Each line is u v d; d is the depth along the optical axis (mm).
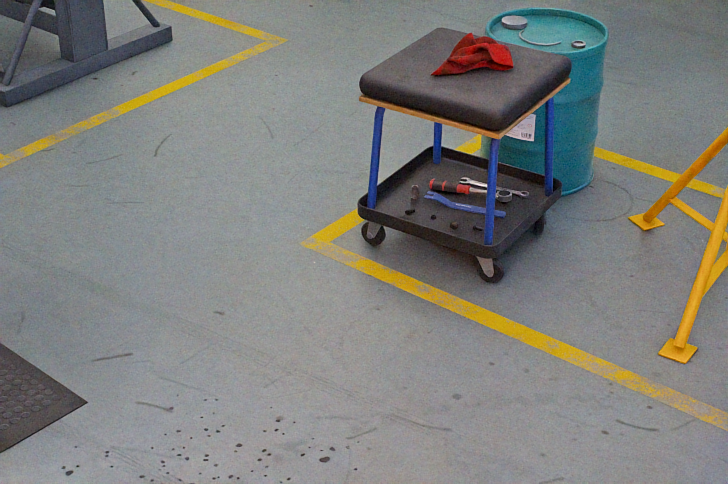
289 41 3986
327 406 2426
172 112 3540
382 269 2844
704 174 3235
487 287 2783
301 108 3565
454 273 2831
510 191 2918
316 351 2578
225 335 2625
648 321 2673
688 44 3974
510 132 3068
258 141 3388
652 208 2972
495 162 2641
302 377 2503
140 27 3949
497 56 2702
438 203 2922
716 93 3660
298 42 3979
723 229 2559
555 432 2362
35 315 2685
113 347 2588
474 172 3052
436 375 2510
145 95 3636
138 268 2845
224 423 2382
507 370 2525
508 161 3110
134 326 2652
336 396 2452
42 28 3739
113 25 4097
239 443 2329
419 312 2699
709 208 3085
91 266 2852
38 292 2761
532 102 2655
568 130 3045
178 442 2334
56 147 3355
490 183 2662
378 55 3892
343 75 3762
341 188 3166
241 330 2640
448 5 4260
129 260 2874
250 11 4207
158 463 2285
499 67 2720
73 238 2956
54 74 3657
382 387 2477
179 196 3129
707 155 2748
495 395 2456
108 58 3800
